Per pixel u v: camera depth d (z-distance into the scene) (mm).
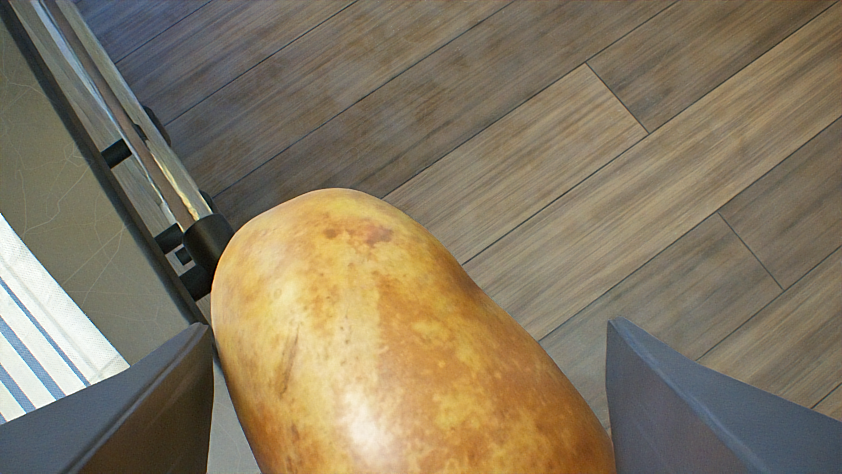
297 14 1366
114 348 263
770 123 1261
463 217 1252
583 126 1279
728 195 1234
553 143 1274
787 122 1259
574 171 1260
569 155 1267
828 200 1221
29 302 267
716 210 1229
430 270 162
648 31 1316
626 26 1321
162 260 280
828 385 1148
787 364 1160
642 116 1277
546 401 159
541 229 1239
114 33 1382
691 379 135
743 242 1213
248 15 1372
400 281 157
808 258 1200
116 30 1383
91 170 280
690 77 1290
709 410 123
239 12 1375
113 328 265
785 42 1296
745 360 1166
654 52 1305
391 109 1307
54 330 264
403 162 1282
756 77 1283
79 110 855
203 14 1379
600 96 1290
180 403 148
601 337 1190
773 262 1202
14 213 278
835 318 1173
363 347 150
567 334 1194
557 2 1340
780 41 1297
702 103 1277
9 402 259
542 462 151
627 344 155
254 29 1364
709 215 1228
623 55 1307
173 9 1386
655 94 1286
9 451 111
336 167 1287
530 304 1210
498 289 1219
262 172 1293
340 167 1287
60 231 275
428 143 1288
